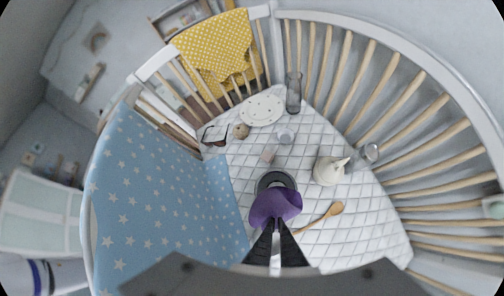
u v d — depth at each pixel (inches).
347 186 13.54
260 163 18.81
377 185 11.79
